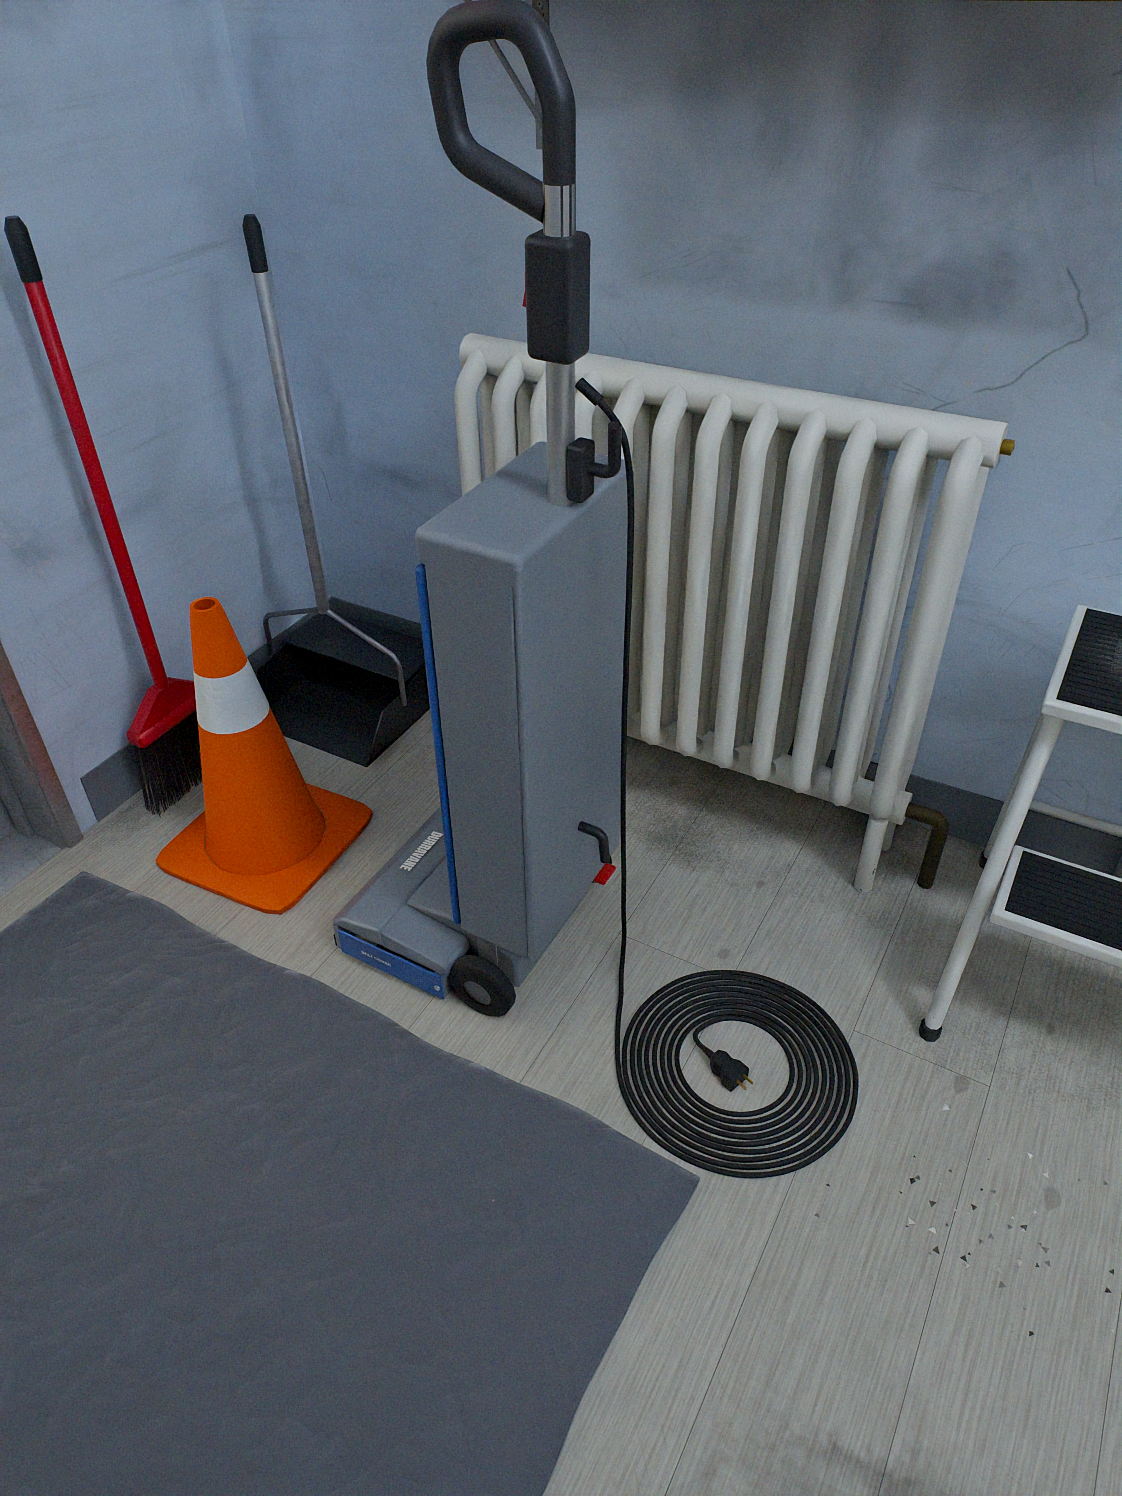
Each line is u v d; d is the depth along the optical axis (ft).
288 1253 4.029
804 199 4.314
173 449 5.647
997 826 5.316
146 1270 3.994
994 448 3.997
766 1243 4.036
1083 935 4.122
